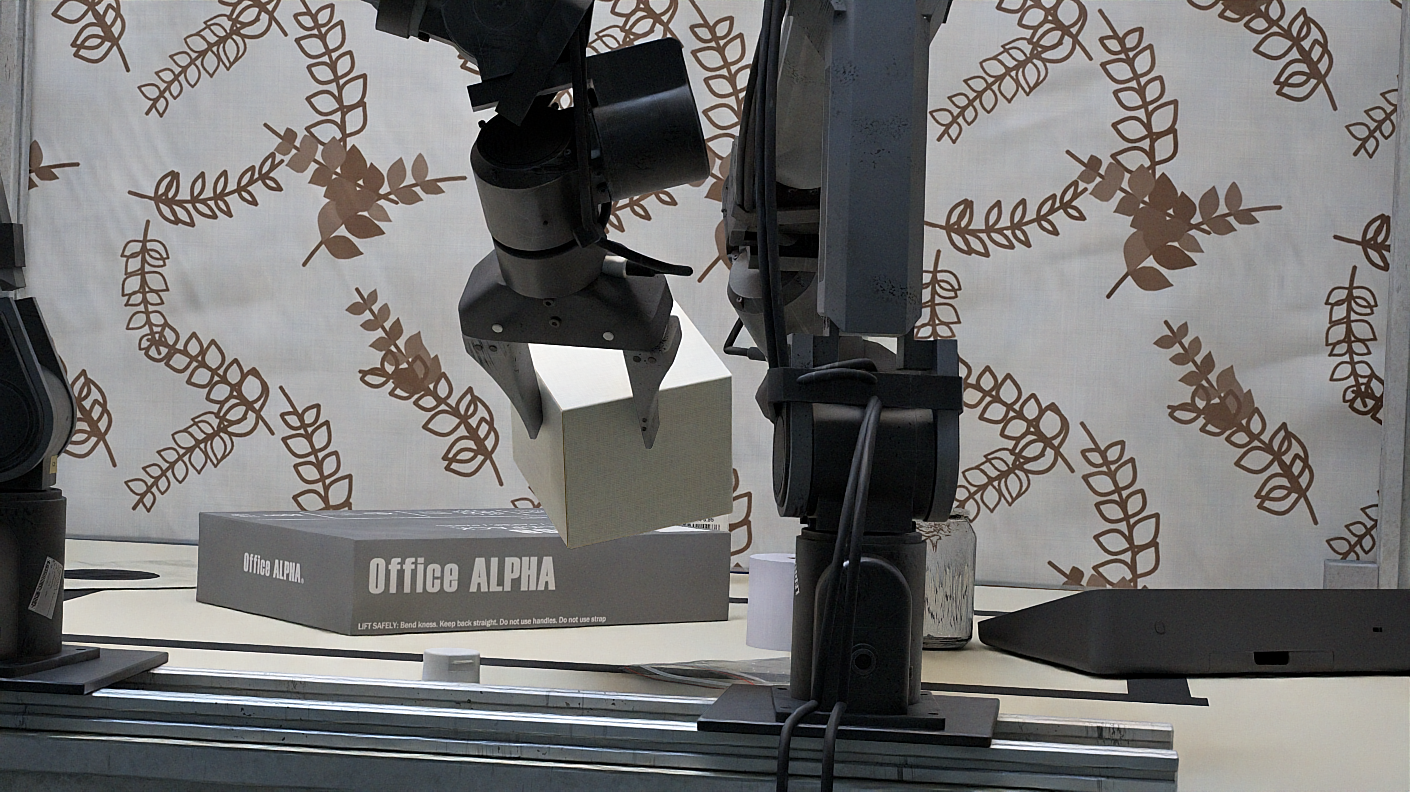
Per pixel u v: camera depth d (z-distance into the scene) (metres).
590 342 1.631
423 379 2.532
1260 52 2.452
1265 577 2.462
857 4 1.498
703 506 1.754
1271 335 2.457
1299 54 2.449
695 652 1.945
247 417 2.560
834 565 1.429
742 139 1.707
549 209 1.561
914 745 1.453
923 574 1.502
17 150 2.534
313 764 1.477
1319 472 2.456
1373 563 2.408
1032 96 2.470
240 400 2.561
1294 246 2.454
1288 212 2.454
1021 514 2.482
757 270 1.852
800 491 1.481
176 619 2.013
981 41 2.477
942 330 2.483
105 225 2.573
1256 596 1.933
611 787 1.459
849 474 1.448
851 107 1.495
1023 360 2.478
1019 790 1.446
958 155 2.480
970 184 2.481
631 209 2.509
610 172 1.553
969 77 2.478
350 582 1.957
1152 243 2.458
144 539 2.580
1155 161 2.456
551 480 1.738
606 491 1.724
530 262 1.587
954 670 1.904
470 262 2.531
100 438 2.578
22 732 1.502
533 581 2.036
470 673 1.692
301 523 2.058
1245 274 2.457
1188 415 2.459
